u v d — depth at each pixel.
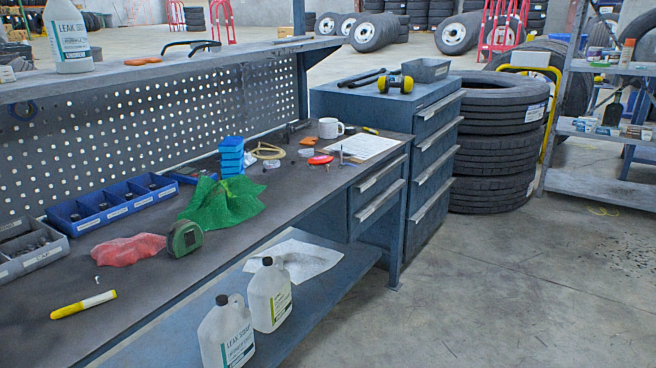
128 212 1.224
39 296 0.897
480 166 2.784
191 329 1.677
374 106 2.040
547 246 2.583
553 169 3.435
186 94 1.569
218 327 1.380
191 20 20.376
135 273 0.968
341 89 2.189
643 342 1.861
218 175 1.501
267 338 1.626
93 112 1.295
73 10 1.007
